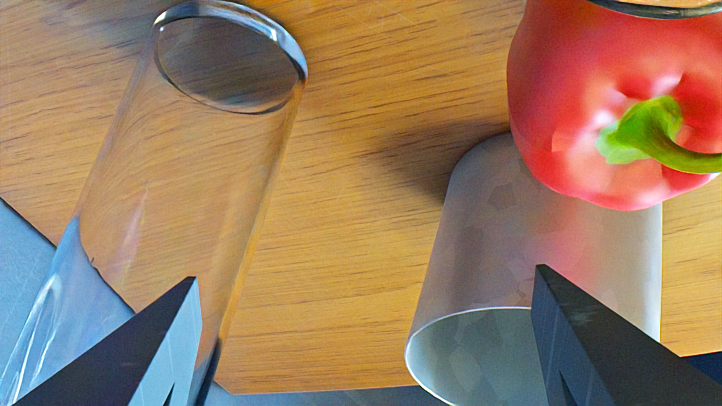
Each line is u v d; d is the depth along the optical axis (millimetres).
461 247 403
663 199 336
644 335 138
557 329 152
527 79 327
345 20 416
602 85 305
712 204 425
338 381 640
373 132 459
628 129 316
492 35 397
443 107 434
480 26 396
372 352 601
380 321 572
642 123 313
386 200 491
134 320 160
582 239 380
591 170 327
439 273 406
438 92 429
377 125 455
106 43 470
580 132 317
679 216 437
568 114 311
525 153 335
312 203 510
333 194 500
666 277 471
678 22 299
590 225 385
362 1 406
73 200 574
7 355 581
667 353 133
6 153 561
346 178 488
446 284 396
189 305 168
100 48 474
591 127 315
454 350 446
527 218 392
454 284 392
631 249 383
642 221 396
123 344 153
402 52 419
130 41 464
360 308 568
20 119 534
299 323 600
